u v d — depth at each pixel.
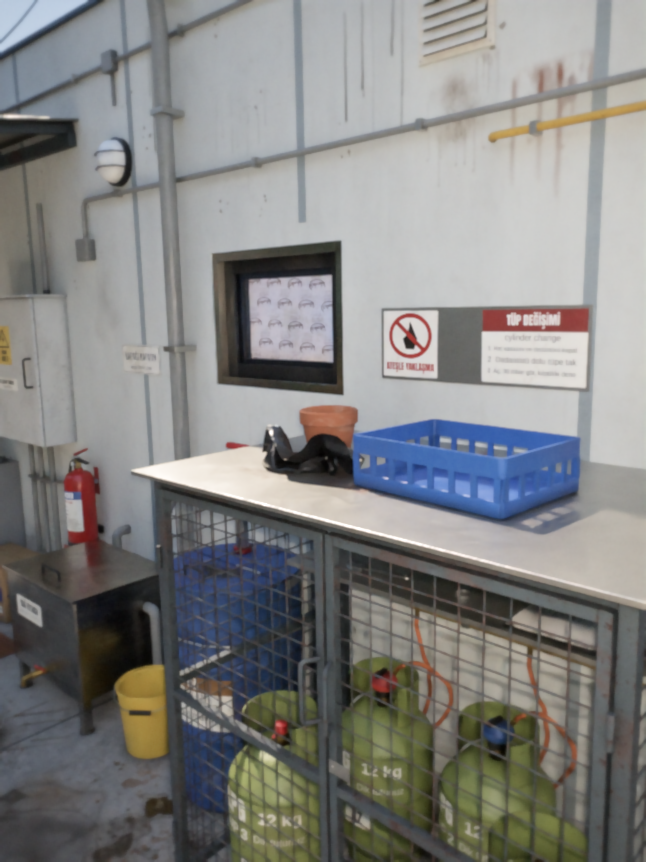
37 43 3.444
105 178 3.078
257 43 2.456
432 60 1.992
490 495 1.512
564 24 1.748
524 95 1.839
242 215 2.625
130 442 3.367
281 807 1.841
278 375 2.668
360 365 2.336
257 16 2.439
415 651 2.342
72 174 3.392
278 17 2.375
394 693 2.212
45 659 3.003
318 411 1.936
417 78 2.046
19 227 3.832
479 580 1.204
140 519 3.400
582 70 1.733
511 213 1.906
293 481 1.692
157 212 2.977
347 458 1.728
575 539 1.241
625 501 1.469
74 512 3.512
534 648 1.959
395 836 2.062
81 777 2.607
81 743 2.810
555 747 2.036
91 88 3.183
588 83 1.698
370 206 2.221
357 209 2.257
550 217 1.835
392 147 2.136
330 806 1.546
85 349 3.535
